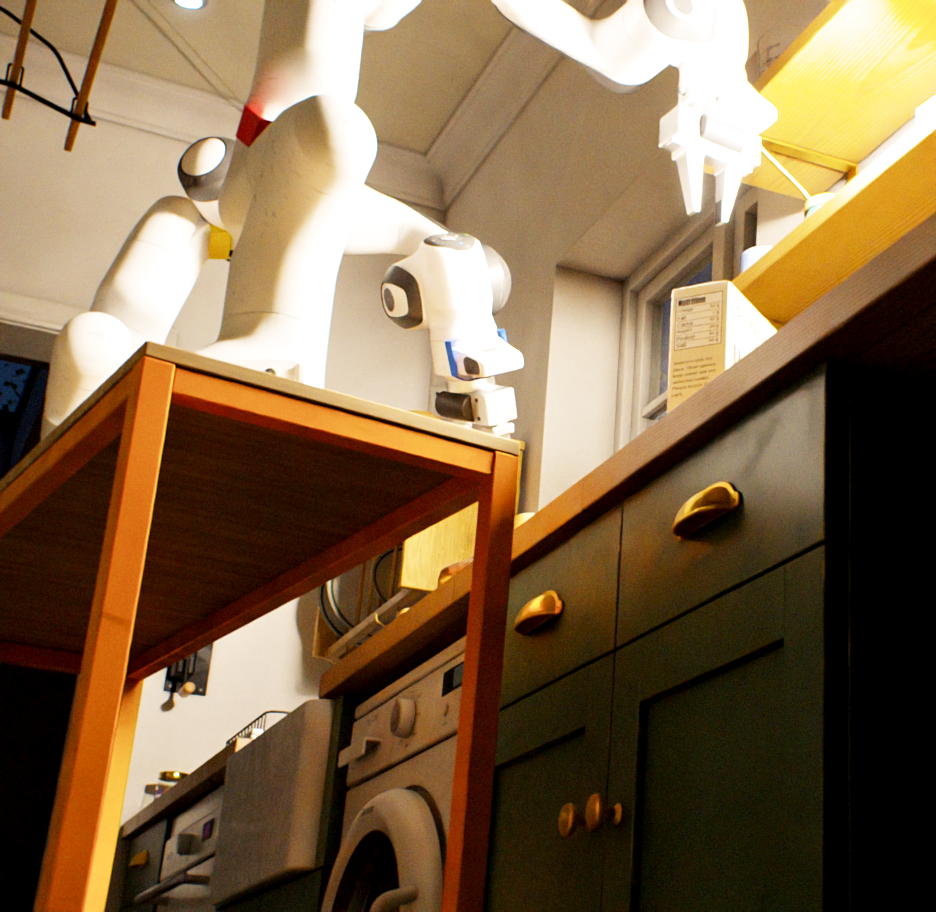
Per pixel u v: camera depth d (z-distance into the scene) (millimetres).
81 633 2455
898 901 1275
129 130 4662
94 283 4492
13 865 8112
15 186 4486
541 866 1776
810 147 2656
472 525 3808
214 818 3292
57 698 8404
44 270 4449
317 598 4274
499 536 1687
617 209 3740
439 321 2266
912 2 2314
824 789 1279
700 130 2259
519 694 1906
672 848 1508
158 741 4211
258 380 1591
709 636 1499
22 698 8341
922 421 1421
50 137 4565
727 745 1450
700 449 1591
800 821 1298
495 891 1882
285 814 2647
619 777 1616
